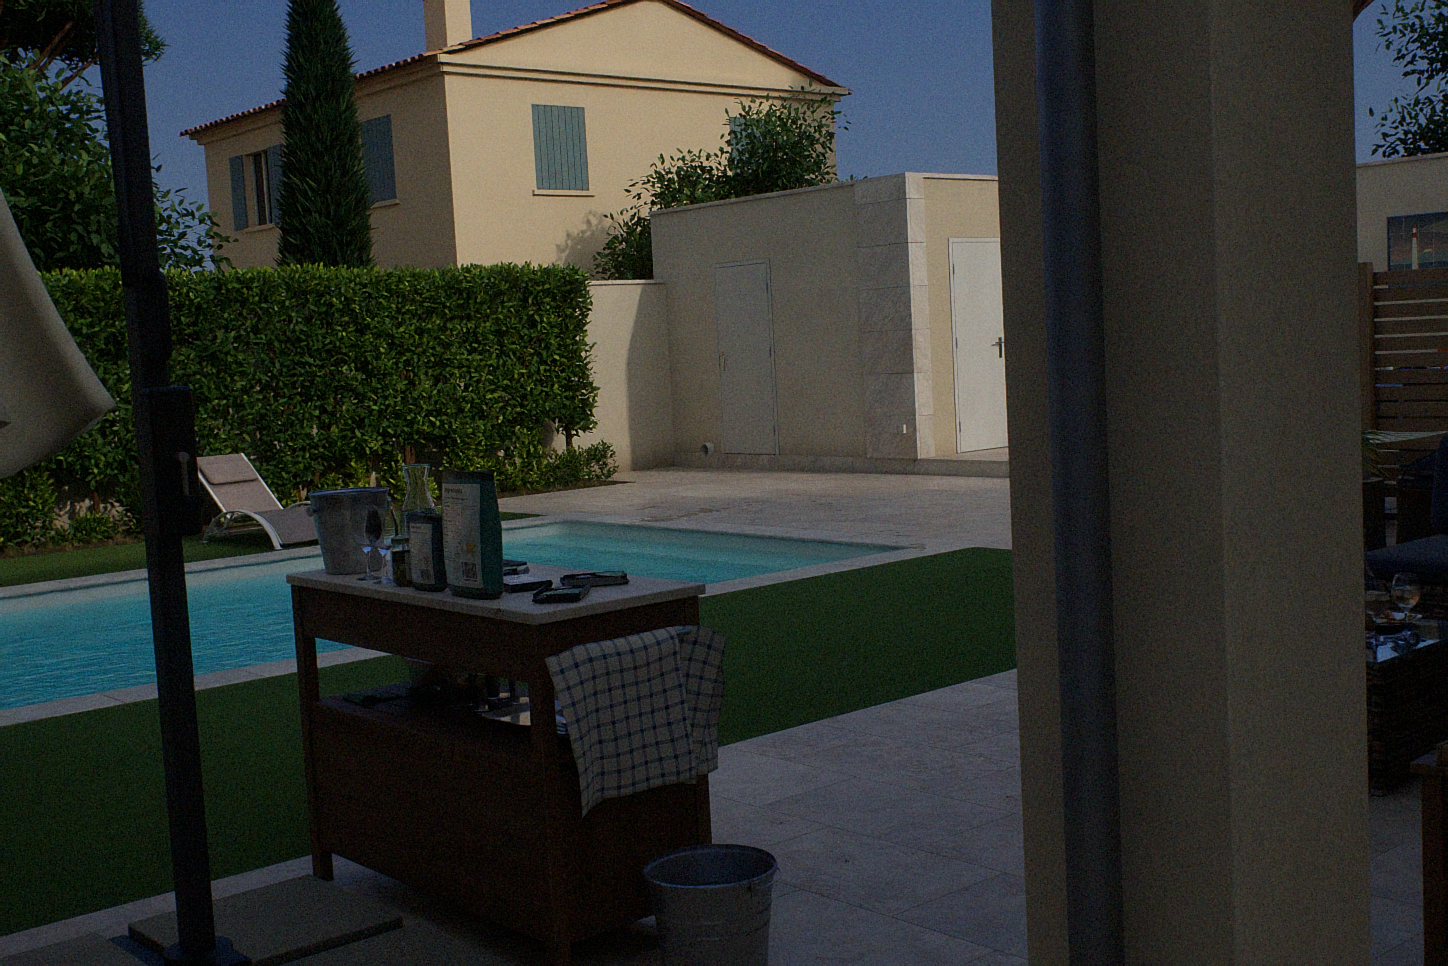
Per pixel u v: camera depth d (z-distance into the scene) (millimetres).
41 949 3705
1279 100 1842
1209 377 1794
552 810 3421
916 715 5749
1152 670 1887
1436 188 16182
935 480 14722
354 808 4076
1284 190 1855
